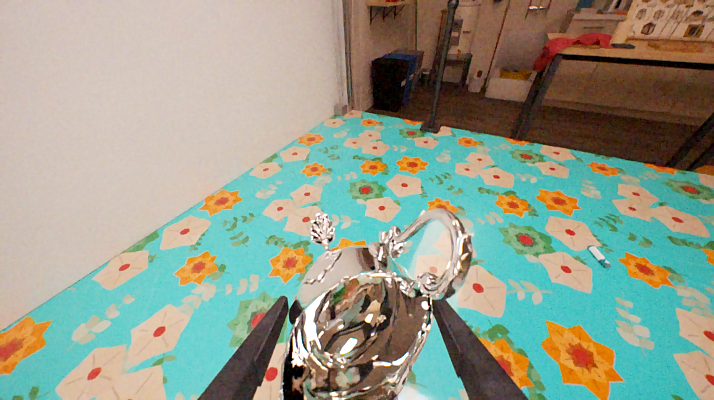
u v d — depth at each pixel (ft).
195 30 1.469
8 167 1.016
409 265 1.375
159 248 1.487
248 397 0.349
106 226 1.362
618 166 2.113
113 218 1.380
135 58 1.267
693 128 8.139
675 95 7.950
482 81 10.911
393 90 8.978
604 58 5.474
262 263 1.396
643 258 1.393
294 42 2.170
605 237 1.513
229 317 1.166
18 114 1.000
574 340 1.073
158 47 1.337
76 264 1.296
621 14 7.521
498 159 2.222
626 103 8.588
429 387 0.951
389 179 2.005
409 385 0.957
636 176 1.998
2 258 1.071
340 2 2.397
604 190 1.865
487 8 10.314
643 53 4.035
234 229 1.600
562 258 1.399
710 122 5.281
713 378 0.963
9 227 1.063
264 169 2.140
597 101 8.909
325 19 2.435
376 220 1.648
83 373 0.999
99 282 1.315
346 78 2.845
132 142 1.357
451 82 12.514
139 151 1.397
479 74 10.965
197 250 1.472
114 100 1.242
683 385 0.947
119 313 1.186
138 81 1.304
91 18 1.097
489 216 1.665
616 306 1.185
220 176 1.903
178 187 1.646
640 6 4.771
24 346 1.079
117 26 1.176
